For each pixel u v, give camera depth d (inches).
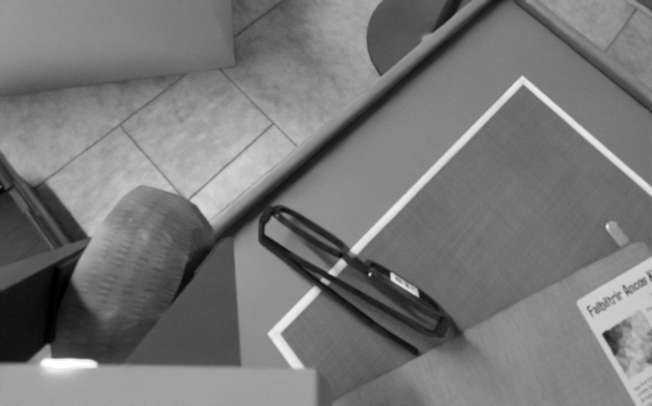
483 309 11.53
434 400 10.39
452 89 14.64
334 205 12.55
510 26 16.08
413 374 10.60
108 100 48.81
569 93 14.96
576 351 11.12
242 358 10.66
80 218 42.93
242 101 50.12
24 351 4.19
